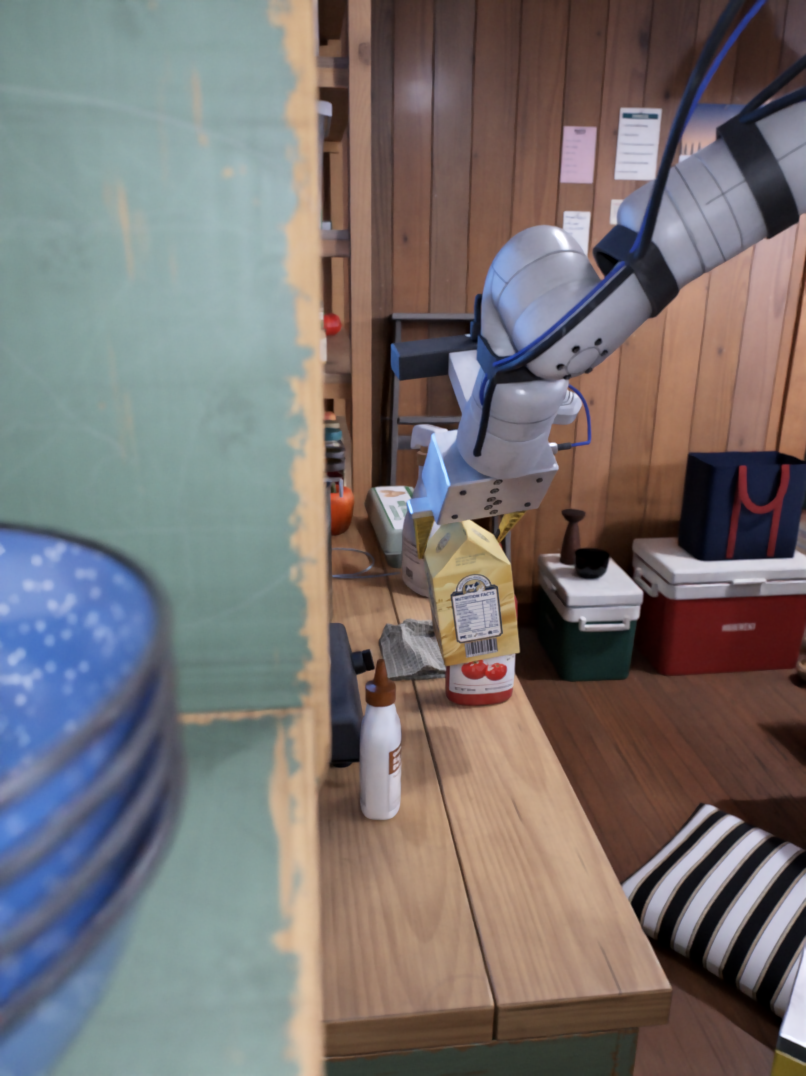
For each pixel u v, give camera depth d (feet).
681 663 9.572
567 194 9.201
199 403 0.913
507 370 1.901
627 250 1.706
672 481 10.443
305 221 0.866
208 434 0.925
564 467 10.218
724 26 1.346
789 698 9.167
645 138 9.095
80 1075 0.577
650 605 9.775
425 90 8.707
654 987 2.071
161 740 0.553
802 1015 1.986
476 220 9.178
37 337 0.872
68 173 0.827
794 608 9.519
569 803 2.757
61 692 0.686
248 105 0.826
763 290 9.798
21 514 0.929
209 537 0.963
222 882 0.754
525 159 9.035
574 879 2.424
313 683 1.038
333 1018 1.979
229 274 0.874
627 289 1.737
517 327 1.831
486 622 2.802
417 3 8.445
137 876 0.489
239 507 0.955
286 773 0.911
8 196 0.827
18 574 0.723
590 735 8.420
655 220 1.619
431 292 9.369
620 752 8.139
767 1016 5.340
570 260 1.805
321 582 0.996
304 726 1.001
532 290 1.795
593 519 10.484
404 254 9.206
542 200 9.190
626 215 1.760
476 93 8.772
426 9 8.471
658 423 10.176
